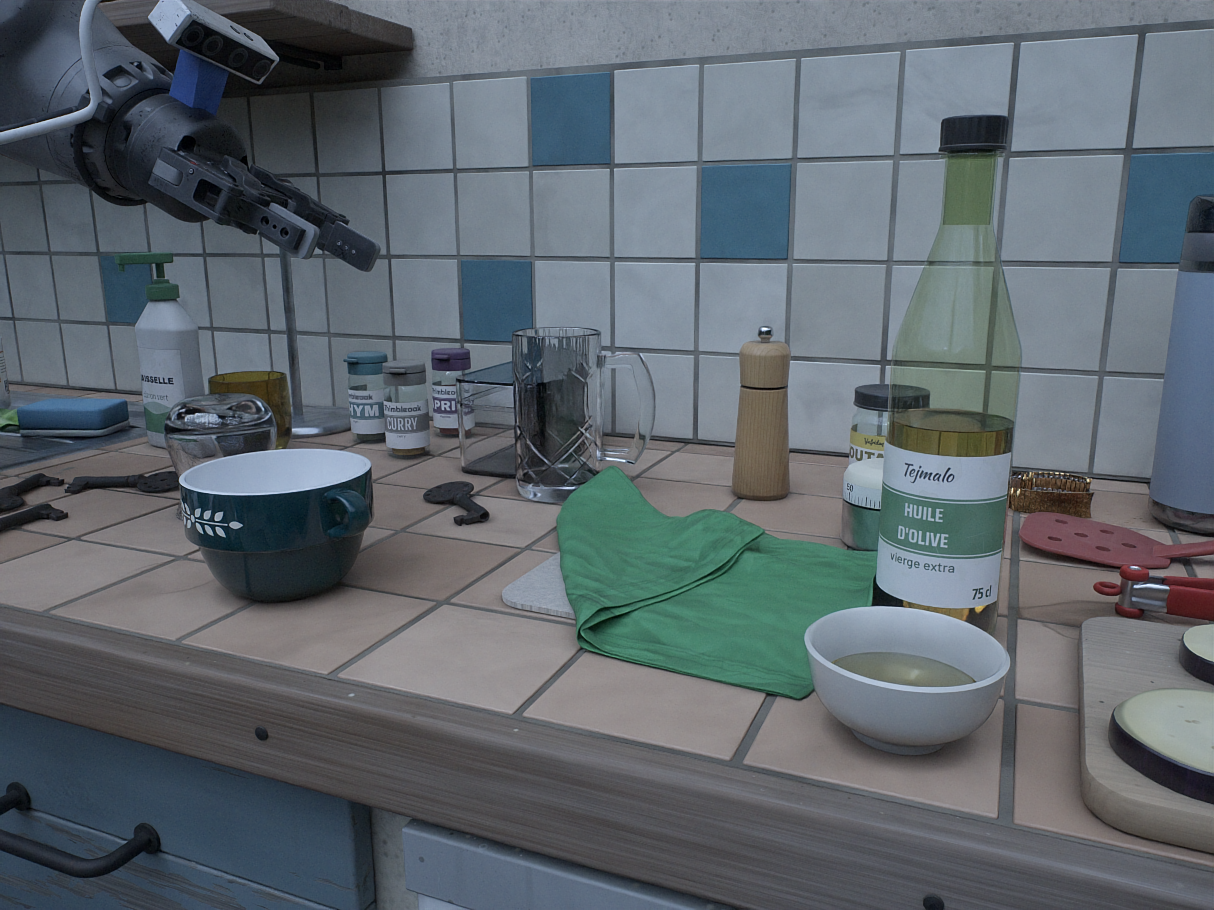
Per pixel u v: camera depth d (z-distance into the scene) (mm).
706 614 579
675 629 554
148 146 626
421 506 826
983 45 866
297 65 1108
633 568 649
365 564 686
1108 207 855
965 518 524
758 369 815
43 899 702
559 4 1040
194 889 630
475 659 536
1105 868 359
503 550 714
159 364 1013
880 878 391
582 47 1040
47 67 631
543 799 450
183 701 535
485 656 539
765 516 794
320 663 532
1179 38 808
